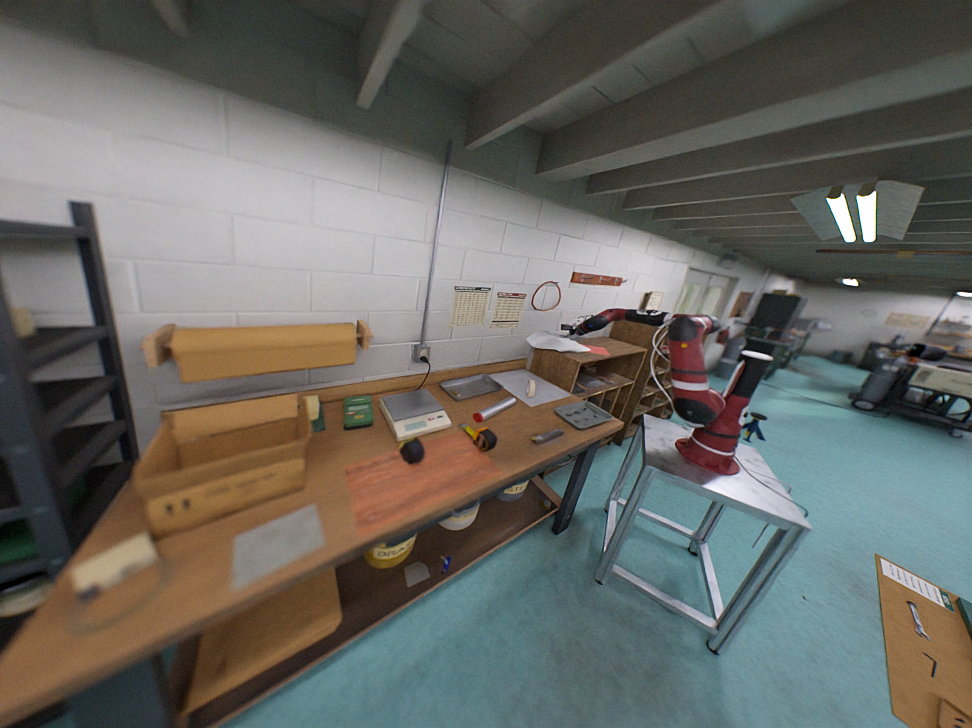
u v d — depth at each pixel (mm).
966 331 5099
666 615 1101
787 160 920
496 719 803
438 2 683
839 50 586
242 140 766
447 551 1107
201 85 697
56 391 674
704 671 953
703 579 1253
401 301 1180
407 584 981
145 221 720
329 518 650
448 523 1189
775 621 1123
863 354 6022
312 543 591
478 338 1491
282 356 850
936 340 5338
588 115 1092
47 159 613
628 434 2200
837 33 589
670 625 1071
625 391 2066
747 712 870
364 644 926
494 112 935
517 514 1308
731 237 2573
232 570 528
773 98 667
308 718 769
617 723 820
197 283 813
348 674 857
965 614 1204
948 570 1433
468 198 1190
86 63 600
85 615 445
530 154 1285
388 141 957
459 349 1444
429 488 765
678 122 834
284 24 737
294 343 854
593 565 1261
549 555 1283
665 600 1062
